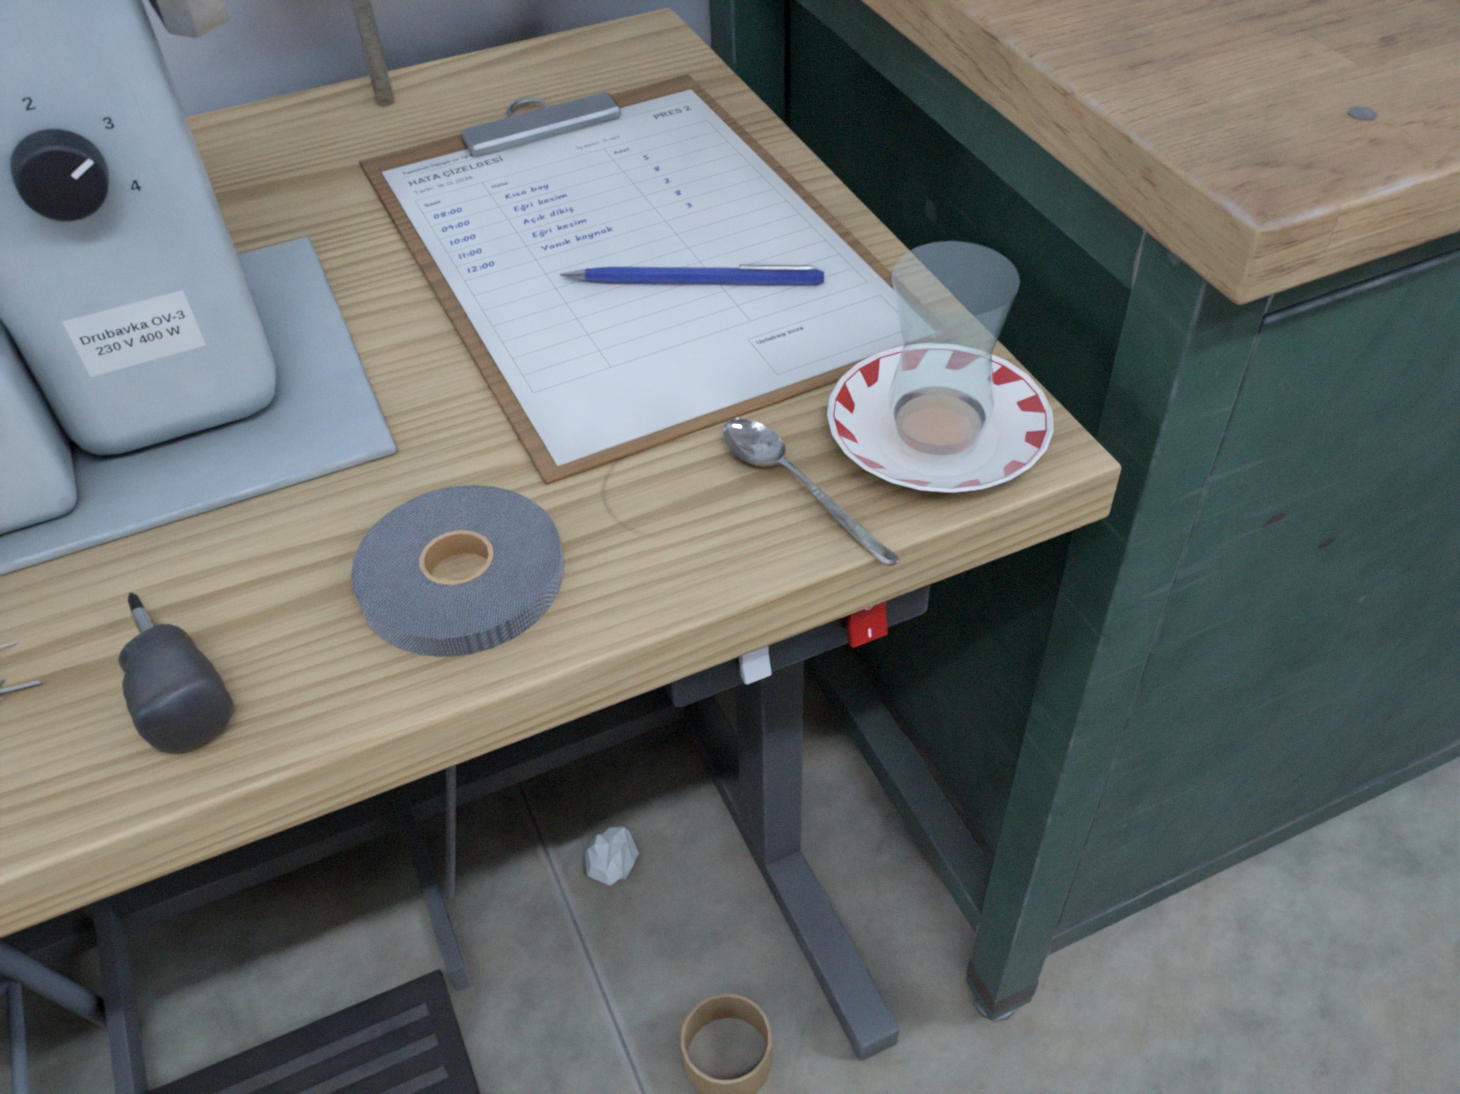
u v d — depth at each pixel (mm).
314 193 774
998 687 1023
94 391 568
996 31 637
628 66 874
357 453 605
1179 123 570
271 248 724
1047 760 876
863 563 559
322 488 598
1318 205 523
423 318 686
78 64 477
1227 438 672
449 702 512
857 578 564
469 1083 1075
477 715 515
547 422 619
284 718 508
